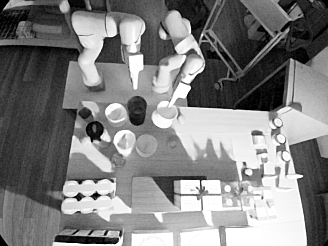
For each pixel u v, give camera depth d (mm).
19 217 1412
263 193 938
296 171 1967
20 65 1877
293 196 1045
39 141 1649
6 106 1706
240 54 2443
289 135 1466
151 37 2295
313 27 2341
